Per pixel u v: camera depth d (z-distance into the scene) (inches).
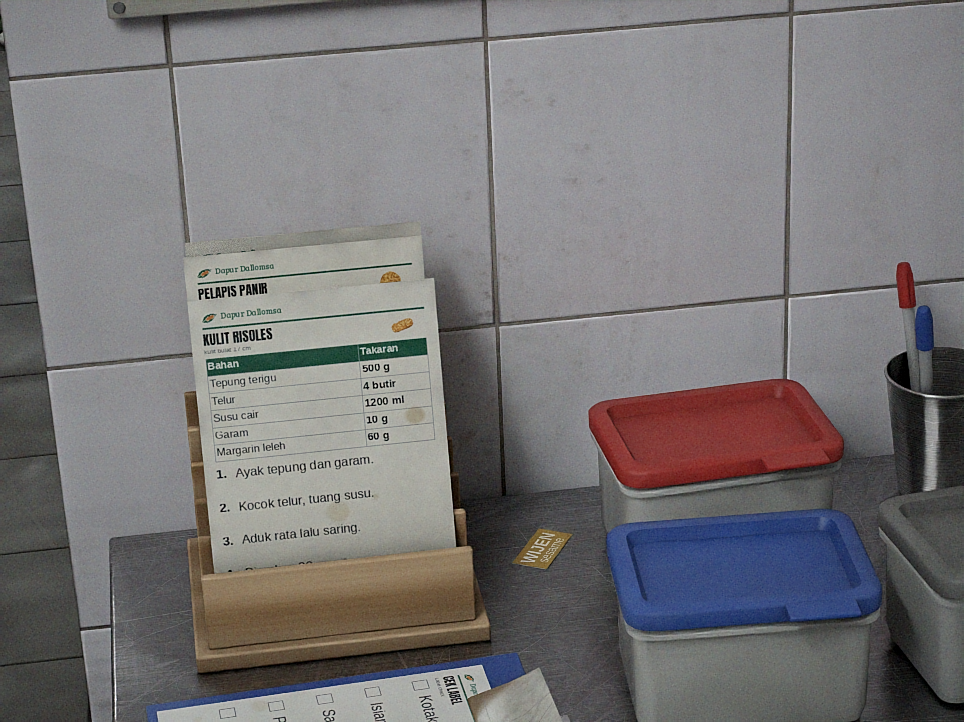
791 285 64.12
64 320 61.39
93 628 65.33
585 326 63.70
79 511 63.72
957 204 63.85
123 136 59.58
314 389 56.74
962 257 64.54
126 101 59.21
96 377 62.18
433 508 57.55
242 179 60.52
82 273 60.93
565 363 64.07
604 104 61.15
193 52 58.95
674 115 61.56
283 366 56.56
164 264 61.16
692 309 63.98
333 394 56.82
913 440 62.06
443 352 63.39
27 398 152.52
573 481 65.61
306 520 57.18
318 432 56.90
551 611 58.99
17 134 59.16
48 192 59.89
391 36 59.54
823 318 64.67
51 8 57.96
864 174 63.07
